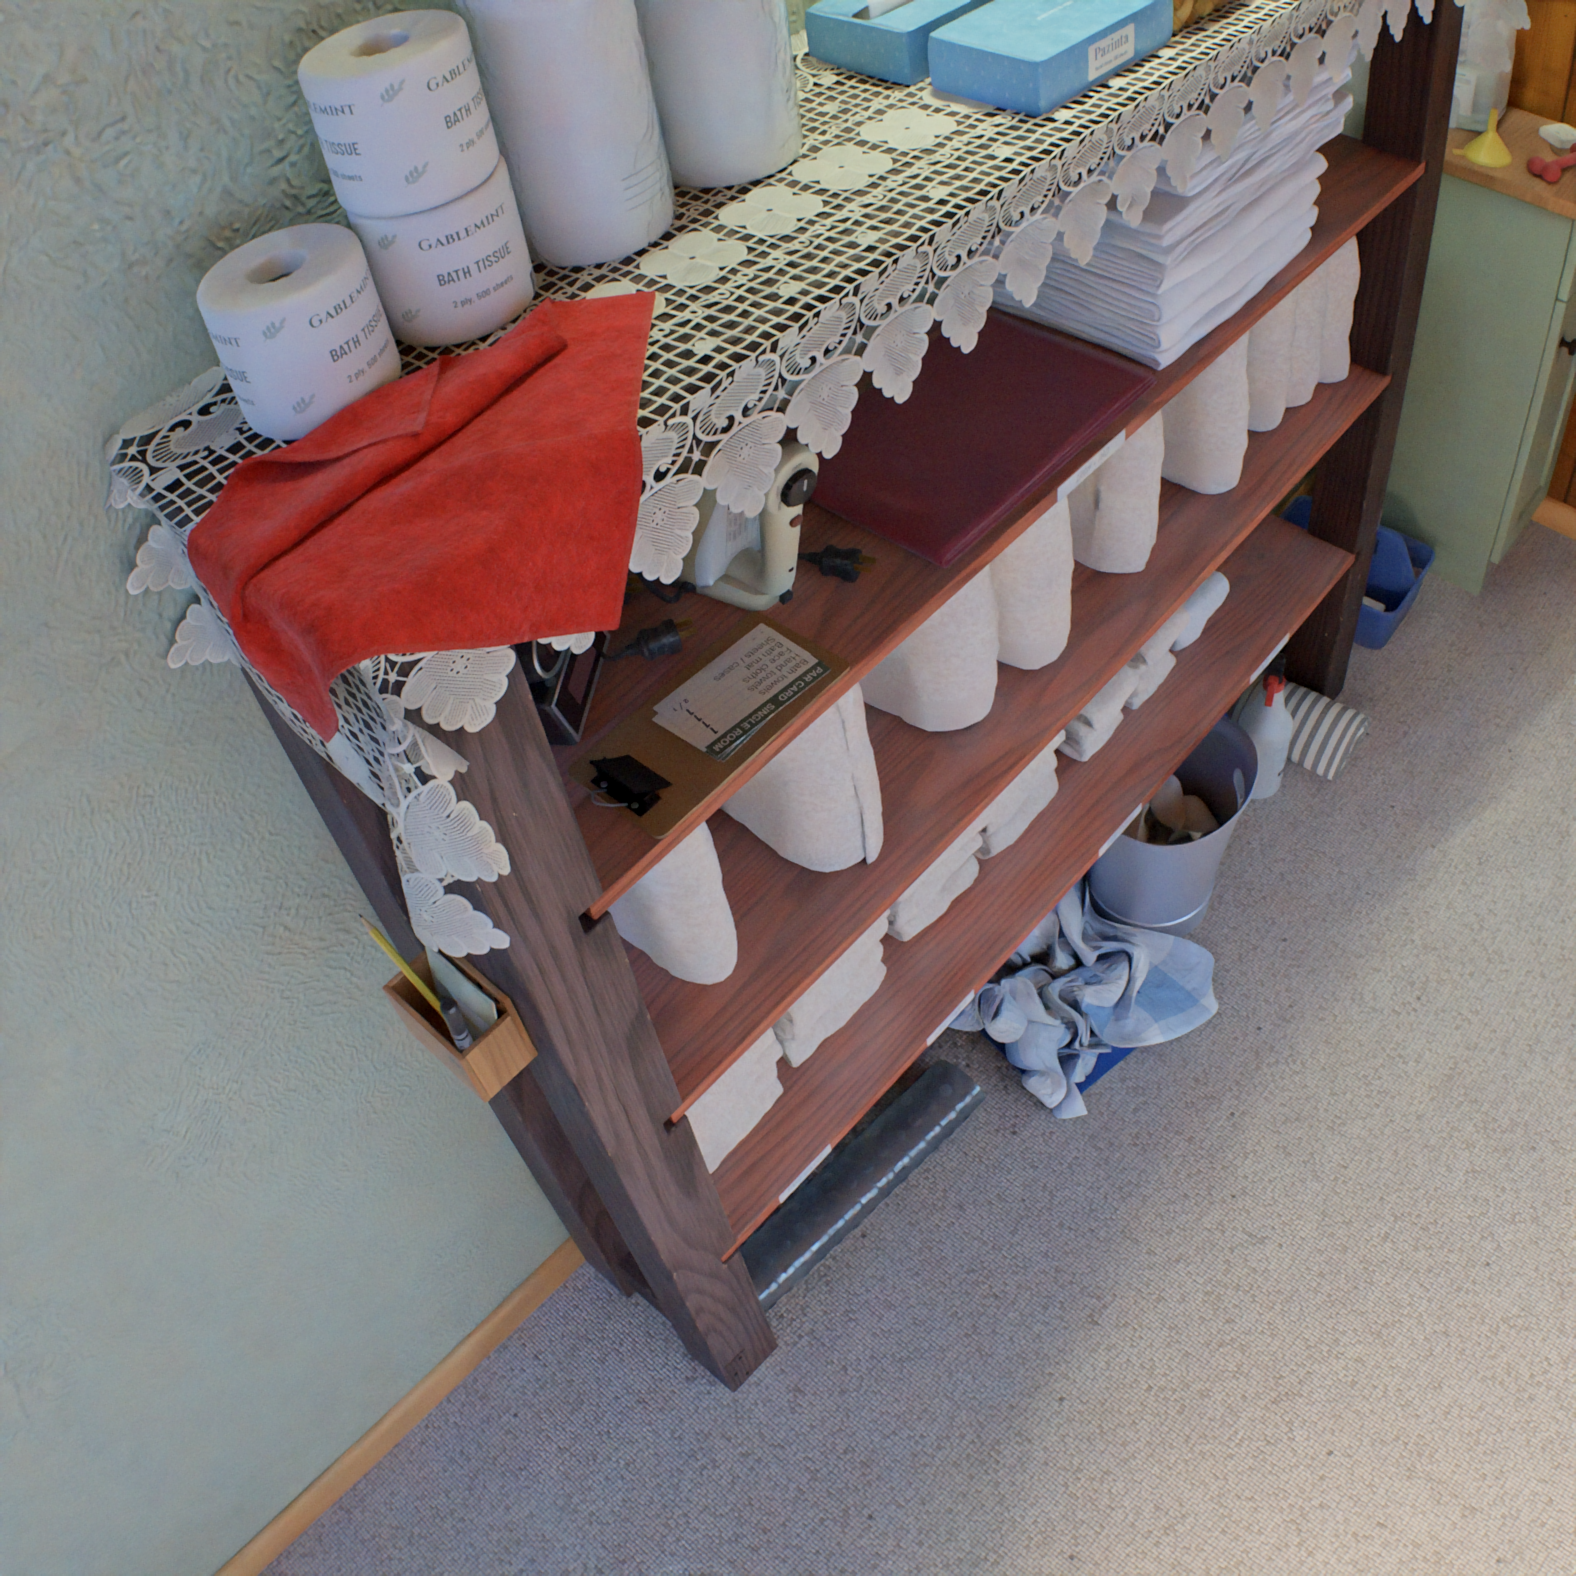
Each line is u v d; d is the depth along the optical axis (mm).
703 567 1249
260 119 893
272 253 871
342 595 770
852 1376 1844
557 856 1016
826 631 1240
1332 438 1861
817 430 995
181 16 811
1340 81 1436
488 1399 1874
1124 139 1109
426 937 901
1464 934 2150
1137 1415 1758
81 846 1065
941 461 1347
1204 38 1143
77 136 801
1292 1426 1716
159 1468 1491
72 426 901
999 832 1880
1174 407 1733
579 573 845
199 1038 1257
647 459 875
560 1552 1727
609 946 1119
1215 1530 1645
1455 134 2129
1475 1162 1908
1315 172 1469
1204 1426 1735
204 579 839
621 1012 1178
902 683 1552
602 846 1118
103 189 834
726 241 993
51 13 746
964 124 1075
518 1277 1906
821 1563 1686
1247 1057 2072
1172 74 1124
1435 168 1709
